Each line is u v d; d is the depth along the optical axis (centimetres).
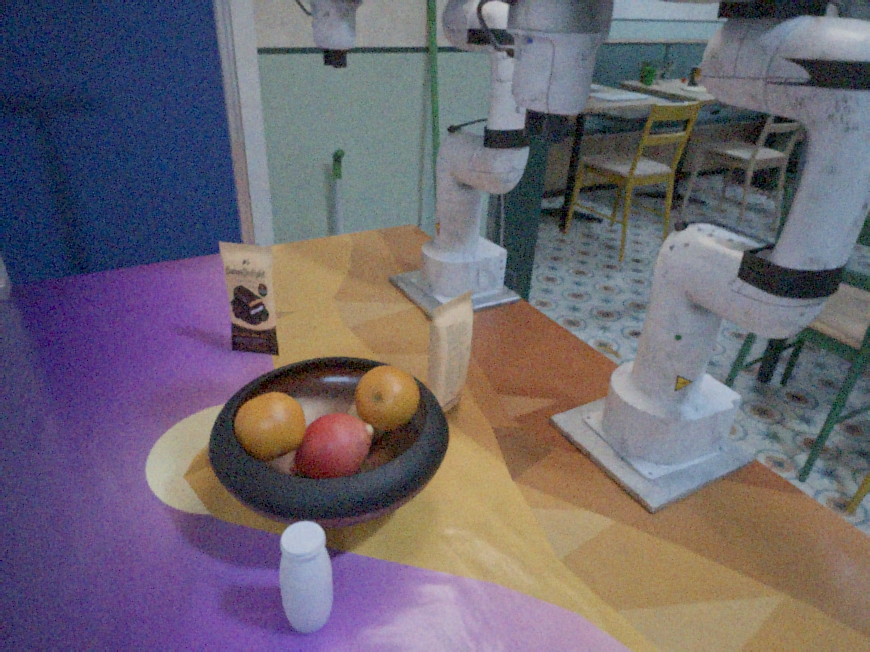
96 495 67.1
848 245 52.5
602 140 418.6
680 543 64.7
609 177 326.0
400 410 63.4
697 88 386.0
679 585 60.2
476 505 68.2
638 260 333.3
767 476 74.4
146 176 166.8
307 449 62.0
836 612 58.3
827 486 185.0
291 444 60.4
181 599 56.5
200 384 85.8
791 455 196.8
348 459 61.8
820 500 179.7
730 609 58.0
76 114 152.6
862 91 45.9
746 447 199.3
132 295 108.1
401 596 57.7
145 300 106.7
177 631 53.7
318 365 74.9
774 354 212.1
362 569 60.2
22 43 141.3
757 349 254.9
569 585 59.6
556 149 402.7
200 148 170.3
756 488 72.5
